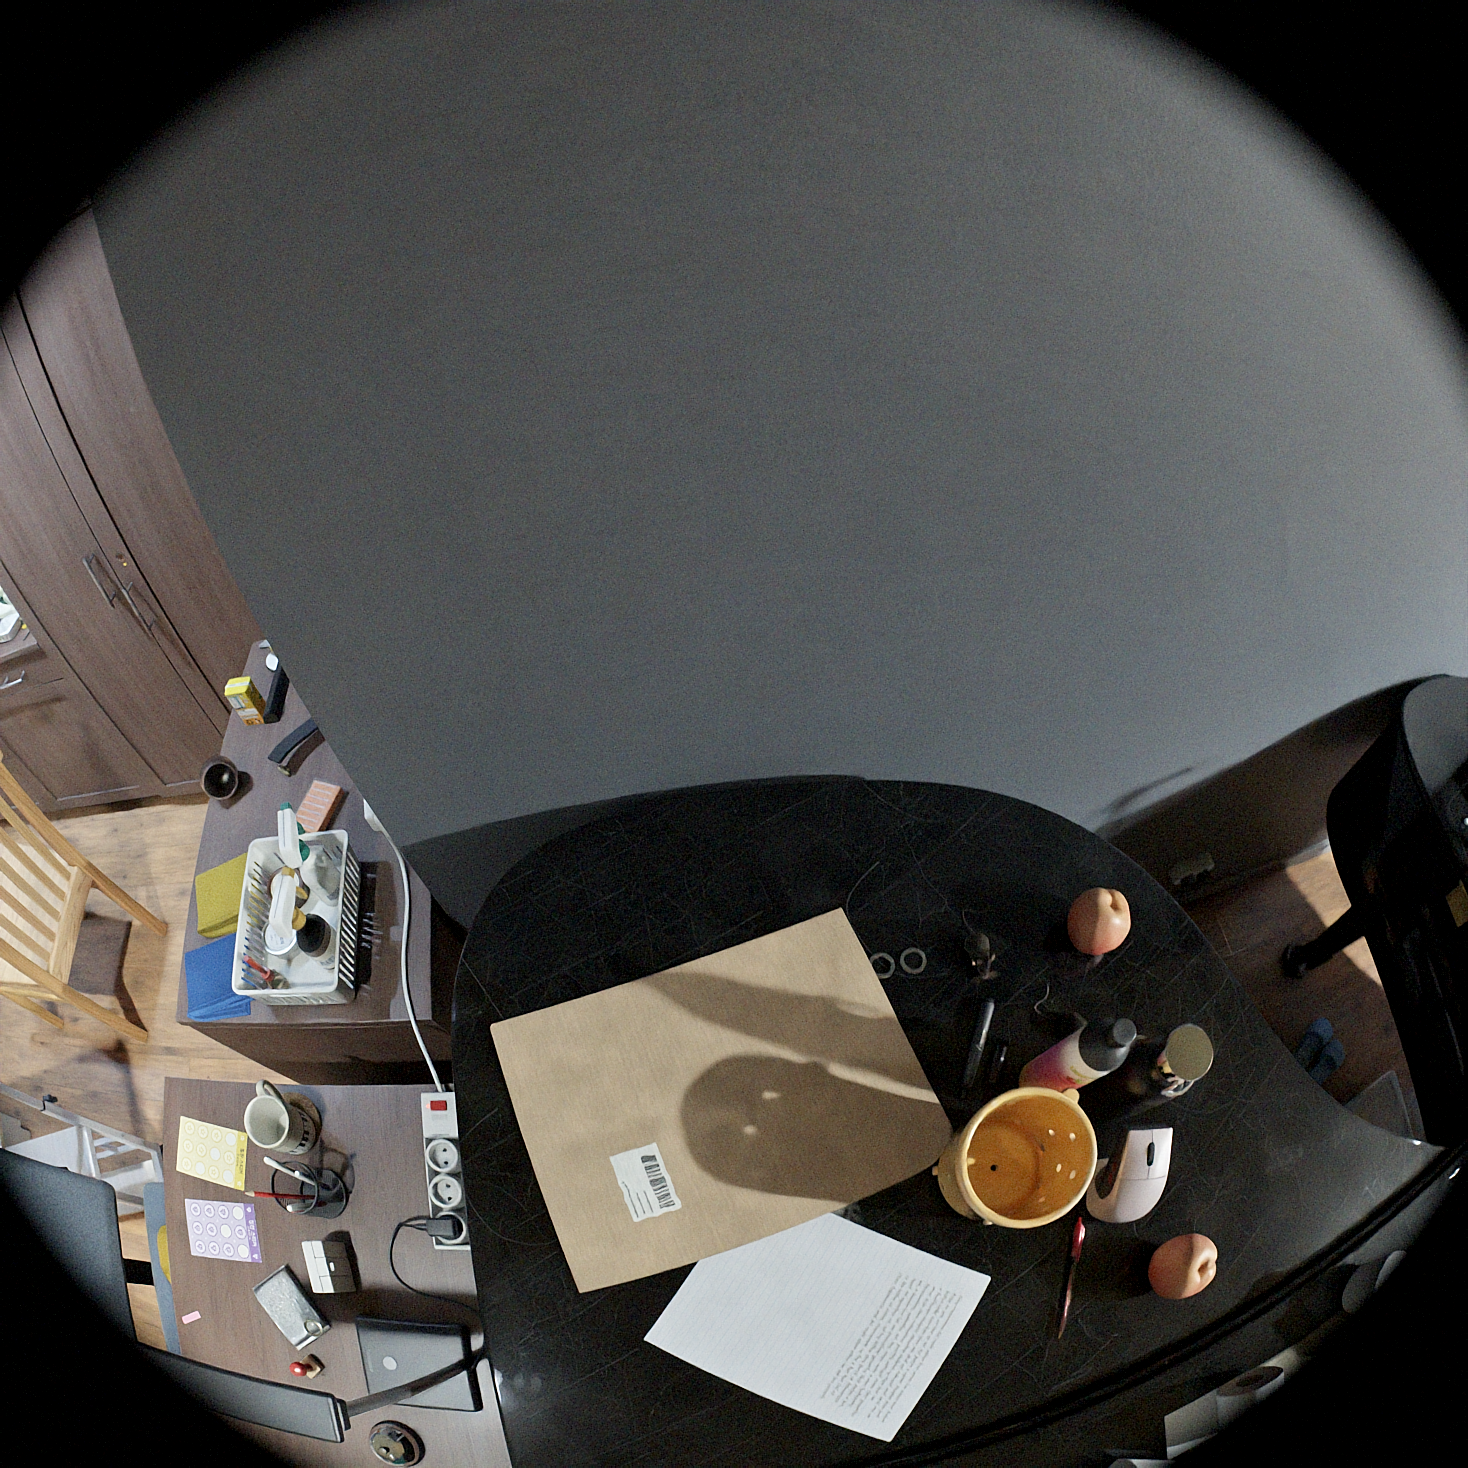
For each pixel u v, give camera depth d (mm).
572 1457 472
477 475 573
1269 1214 585
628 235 432
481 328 469
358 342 451
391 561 623
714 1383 537
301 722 1359
